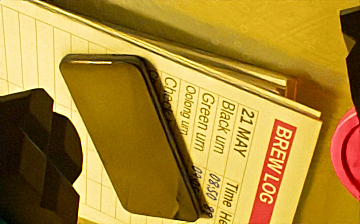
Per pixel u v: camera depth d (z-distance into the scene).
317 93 0.542
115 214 0.694
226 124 0.563
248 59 0.550
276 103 0.530
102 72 0.572
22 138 0.118
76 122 0.637
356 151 0.475
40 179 0.120
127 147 0.613
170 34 0.568
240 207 0.613
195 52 0.554
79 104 0.606
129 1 0.565
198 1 0.537
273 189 0.583
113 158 0.630
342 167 0.485
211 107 0.559
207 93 0.552
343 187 0.587
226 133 0.568
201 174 0.609
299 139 0.540
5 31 0.606
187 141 0.592
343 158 0.482
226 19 0.536
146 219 0.678
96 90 0.587
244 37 0.539
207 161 0.596
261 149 0.563
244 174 0.587
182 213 0.635
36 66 0.616
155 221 0.674
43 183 0.123
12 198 0.119
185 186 0.612
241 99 0.541
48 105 0.127
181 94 0.564
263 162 0.570
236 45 0.547
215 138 0.577
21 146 0.117
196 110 0.567
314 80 0.536
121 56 0.562
